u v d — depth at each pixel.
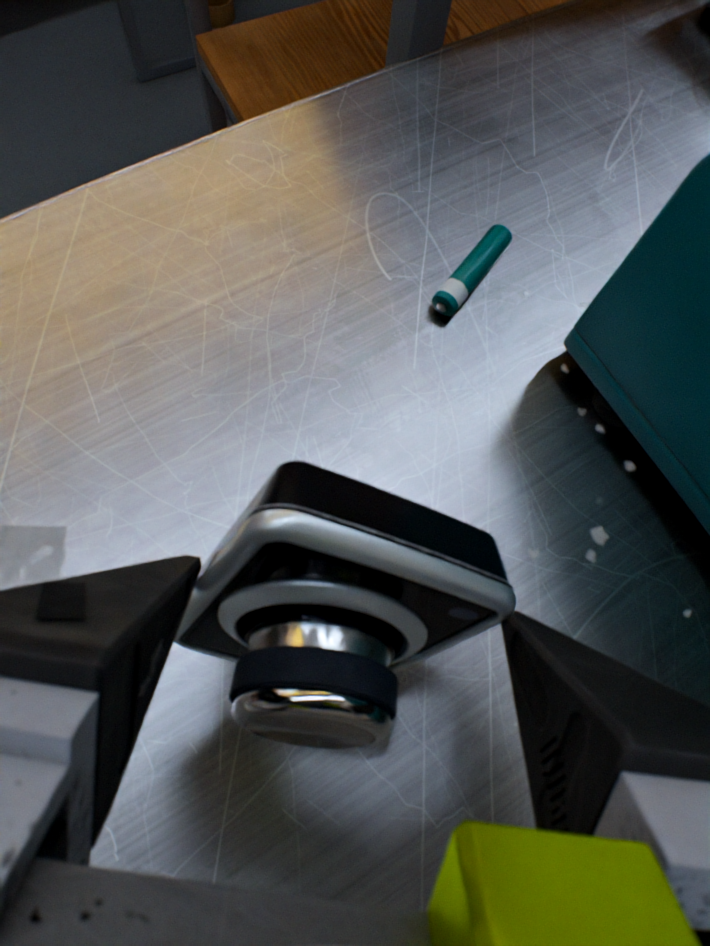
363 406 0.216
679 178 0.264
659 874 0.060
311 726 0.119
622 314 0.185
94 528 0.194
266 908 0.062
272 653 0.117
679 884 0.069
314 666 0.114
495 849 0.059
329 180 0.247
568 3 0.297
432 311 0.231
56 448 0.202
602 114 0.272
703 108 0.280
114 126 1.251
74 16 1.347
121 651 0.082
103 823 0.088
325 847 0.170
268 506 0.106
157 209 0.236
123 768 0.096
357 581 0.116
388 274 0.234
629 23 0.295
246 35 0.715
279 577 0.118
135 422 0.207
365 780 0.177
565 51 0.284
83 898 0.059
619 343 0.193
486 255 0.228
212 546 0.195
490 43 0.282
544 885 0.056
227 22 1.365
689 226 0.149
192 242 0.232
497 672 0.190
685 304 0.162
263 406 0.212
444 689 0.187
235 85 0.687
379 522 0.114
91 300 0.221
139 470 0.202
